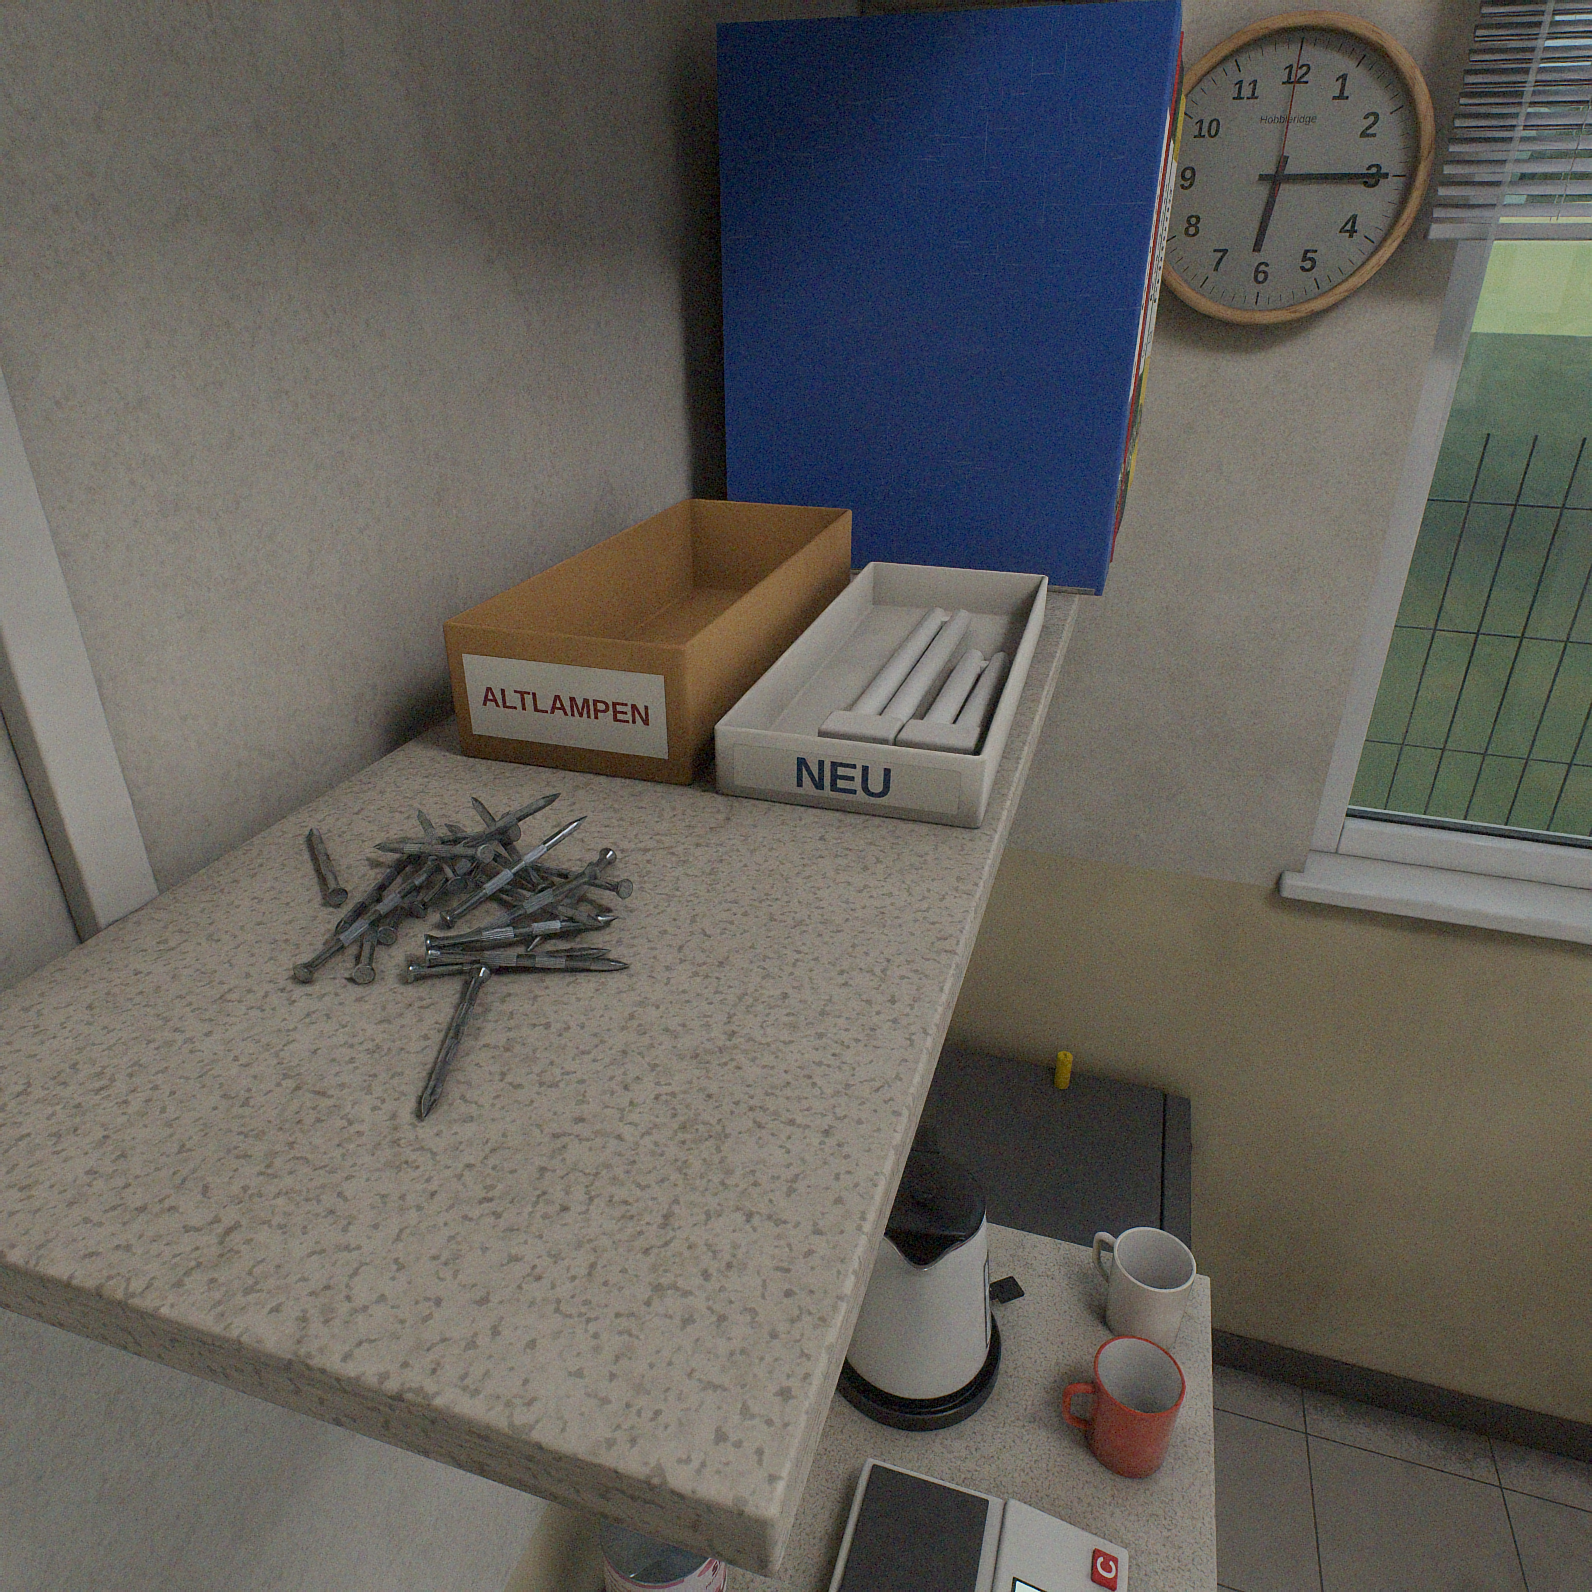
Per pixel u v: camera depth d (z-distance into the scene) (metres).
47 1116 0.274
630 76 0.618
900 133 0.630
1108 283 0.630
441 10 0.462
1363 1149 1.723
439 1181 0.256
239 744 0.412
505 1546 0.735
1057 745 1.592
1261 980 1.652
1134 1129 1.671
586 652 0.434
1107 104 0.594
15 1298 0.241
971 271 0.649
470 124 0.490
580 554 0.553
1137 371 0.729
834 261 0.670
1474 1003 1.566
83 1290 0.230
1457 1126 1.657
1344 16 1.115
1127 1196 1.551
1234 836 1.569
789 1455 0.198
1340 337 1.272
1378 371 1.275
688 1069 0.292
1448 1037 1.600
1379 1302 1.839
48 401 0.323
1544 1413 1.833
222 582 0.394
